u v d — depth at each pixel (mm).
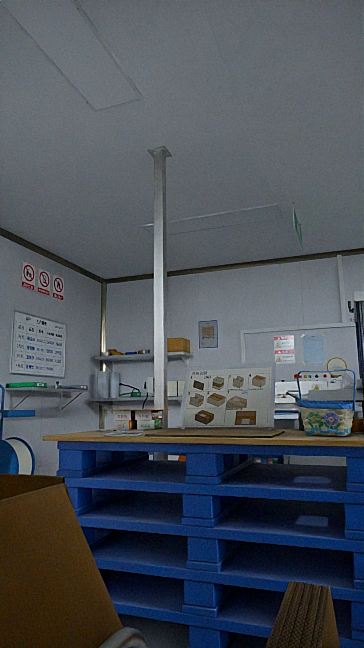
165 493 2164
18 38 1963
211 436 1622
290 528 1532
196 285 5313
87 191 3371
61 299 4888
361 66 2151
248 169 3083
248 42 2000
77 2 1786
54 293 4778
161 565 1598
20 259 4317
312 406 1591
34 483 511
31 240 4353
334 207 3699
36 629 364
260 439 1511
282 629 400
